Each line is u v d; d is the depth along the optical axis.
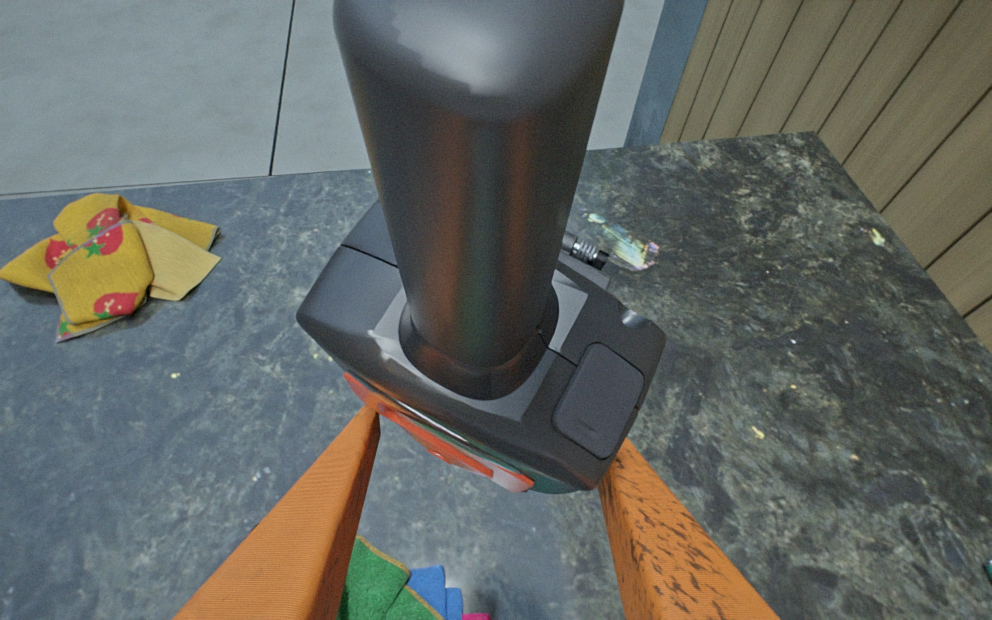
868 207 0.676
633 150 0.724
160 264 0.570
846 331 0.566
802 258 0.623
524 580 0.420
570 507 0.453
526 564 0.427
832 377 0.534
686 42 1.357
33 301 0.552
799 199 0.680
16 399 0.491
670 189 0.682
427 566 0.423
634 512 0.104
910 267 0.621
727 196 0.678
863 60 0.832
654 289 0.589
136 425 0.481
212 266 0.585
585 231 0.635
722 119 1.231
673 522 0.102
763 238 0.639
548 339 0.076
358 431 0.125
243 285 0.573
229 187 0.657
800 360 0.544
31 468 0.456
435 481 0.462
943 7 0.698
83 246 0.553
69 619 0.395
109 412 0.487
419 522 0.442
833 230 0.651
